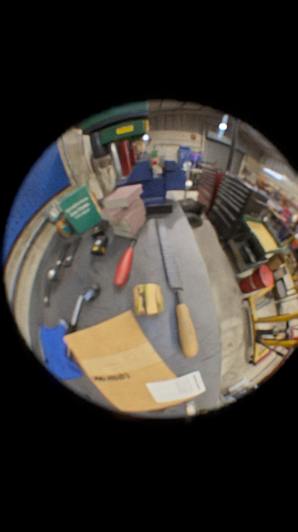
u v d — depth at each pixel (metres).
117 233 0.271
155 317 0.161
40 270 0.190
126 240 0.265
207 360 0.102
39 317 0.104
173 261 0.210
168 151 3.226
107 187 0.847
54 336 0.085
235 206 0.857
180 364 0.104
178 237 0.262
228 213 1.007
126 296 0.183
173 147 2.968
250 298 0.753
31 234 0.131
